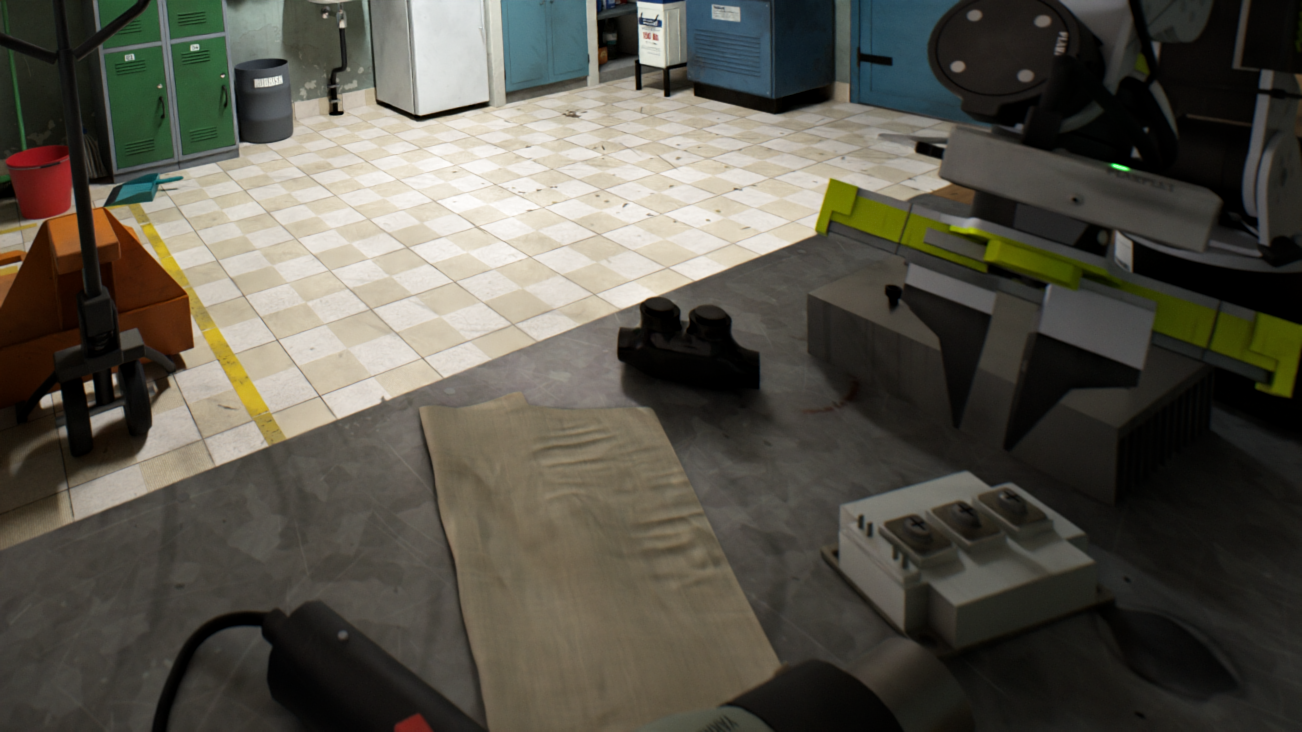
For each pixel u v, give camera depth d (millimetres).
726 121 3967
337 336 2281
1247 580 374
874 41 3979
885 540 381
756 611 376
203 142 3876
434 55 4334
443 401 548
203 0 3817
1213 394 495
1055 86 357
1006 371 465
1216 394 493
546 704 337
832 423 498
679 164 3429
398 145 3975
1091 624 358
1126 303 377
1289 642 344
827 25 4108
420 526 441
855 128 3722
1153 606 365
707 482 458
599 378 560
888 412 504
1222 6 510
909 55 3837
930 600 358
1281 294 497
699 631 366
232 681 361
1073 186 347
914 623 359
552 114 4309
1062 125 388
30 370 2004
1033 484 439
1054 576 357
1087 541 378
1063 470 439
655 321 547
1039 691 332
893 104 3934
